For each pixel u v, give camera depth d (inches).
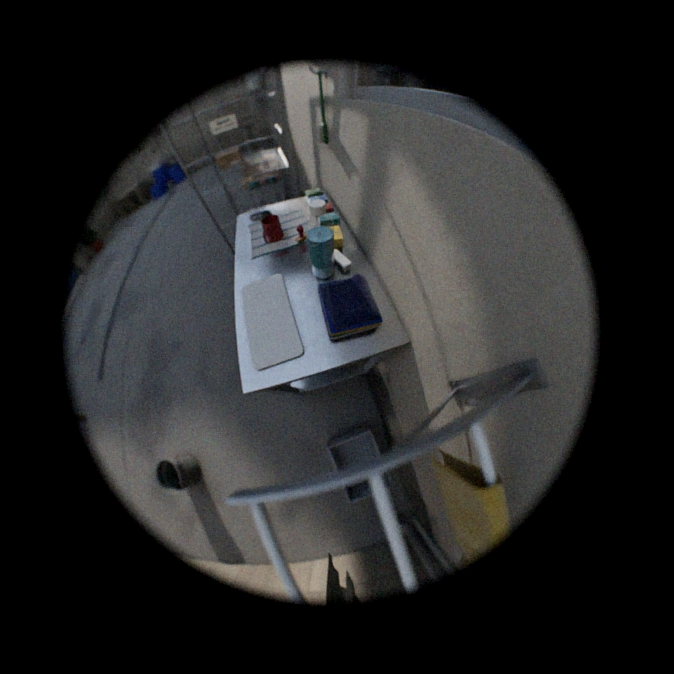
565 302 4.16
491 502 4.42
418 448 5.84
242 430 46.12
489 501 4.50
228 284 67.62
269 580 22.32
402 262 17.15
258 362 19.45
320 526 34.80
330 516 36.08
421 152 8.64
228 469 41.22
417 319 17.72
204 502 36.12
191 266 74.45
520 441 7.12
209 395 50.20
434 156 7.91
